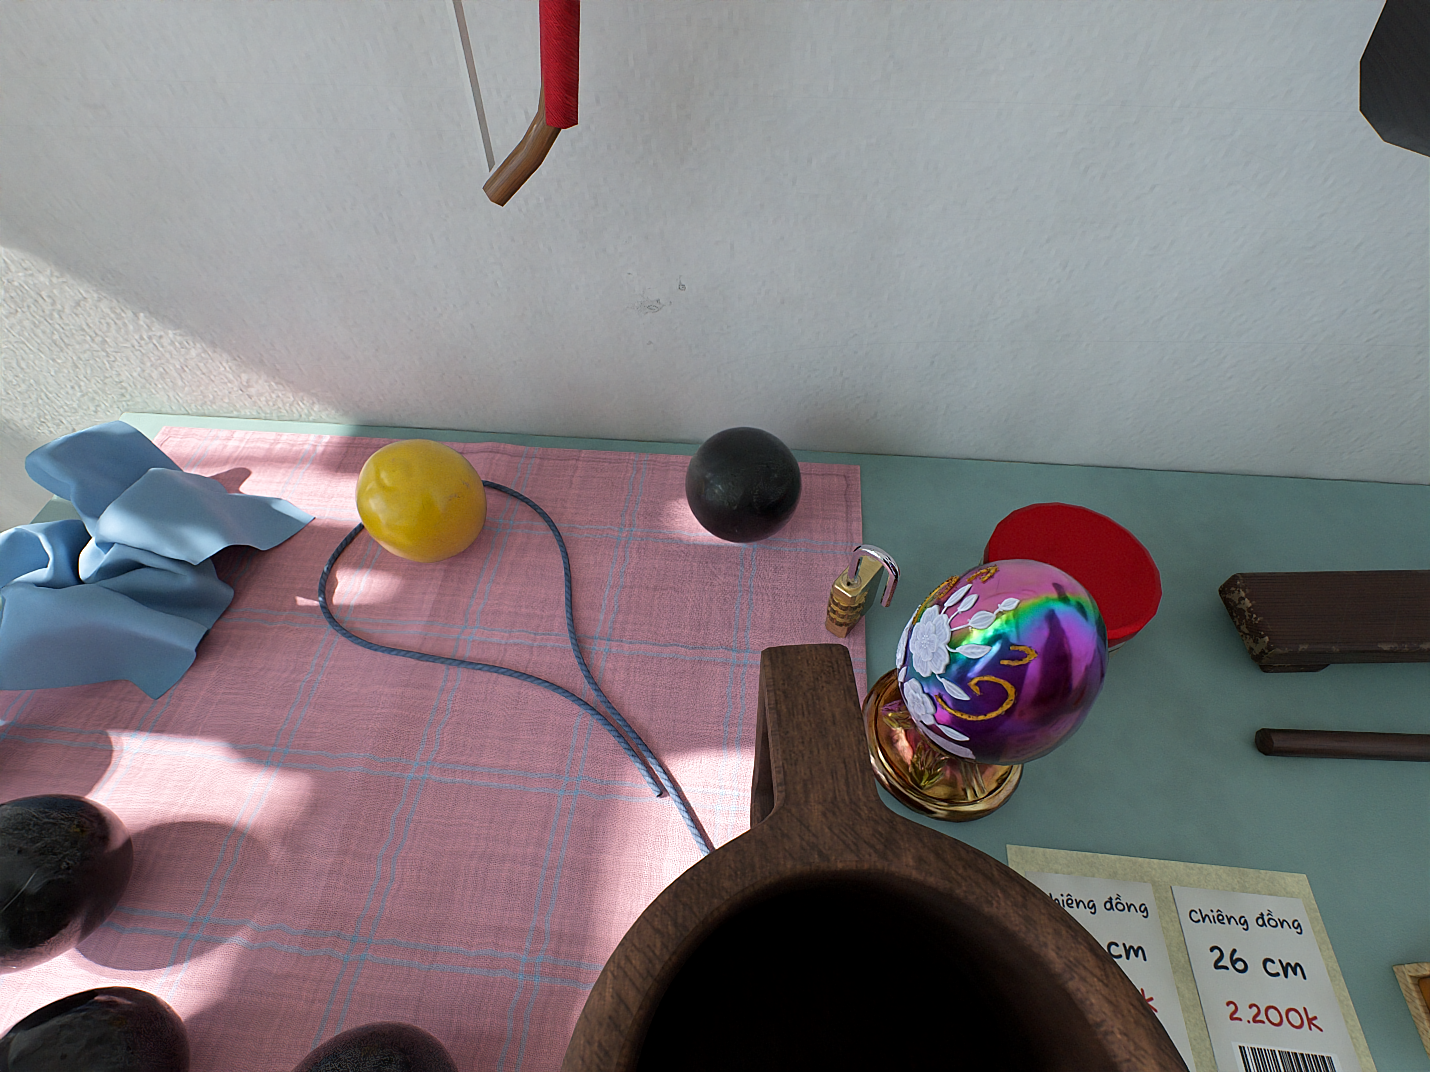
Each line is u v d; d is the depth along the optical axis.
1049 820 0.301
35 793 0.317
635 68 0.272
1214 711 0.327
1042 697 0.216
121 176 0.332
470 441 0.444
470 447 0.439
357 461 0.435
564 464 0.429
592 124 0.290
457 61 0.276
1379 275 0.308
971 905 0.132
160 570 0.348
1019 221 0.305
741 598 0.369
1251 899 0.279
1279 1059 0.249
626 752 0.320
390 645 0.355
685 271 0.342
